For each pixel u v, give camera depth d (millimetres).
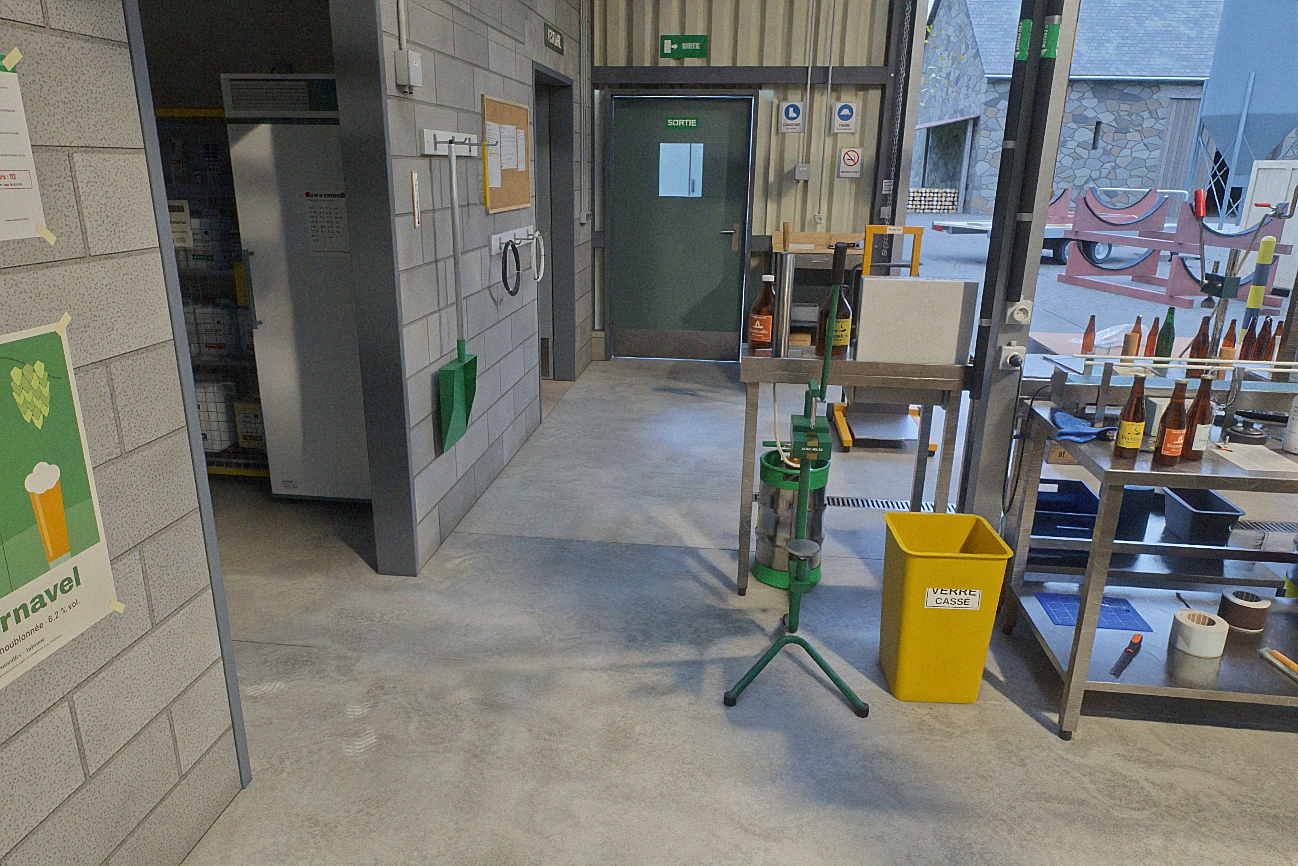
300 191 3614
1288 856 2097
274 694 2678
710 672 2826
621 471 4662
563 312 6418
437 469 3640
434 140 3353
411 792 2270
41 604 1577
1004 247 2786
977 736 2525
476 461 4182
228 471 4332
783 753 2440
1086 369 2687
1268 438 2508
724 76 6488
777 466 3375
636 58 6632
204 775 2102
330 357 3821
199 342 4449
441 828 2149
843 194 6741
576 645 2973
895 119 6327
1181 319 9712
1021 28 2547
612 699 2676
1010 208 2743
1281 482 2182
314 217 3639
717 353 7271
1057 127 2613
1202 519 3278
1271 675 2492
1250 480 2190
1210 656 2576
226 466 4396
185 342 1939
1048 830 2169
